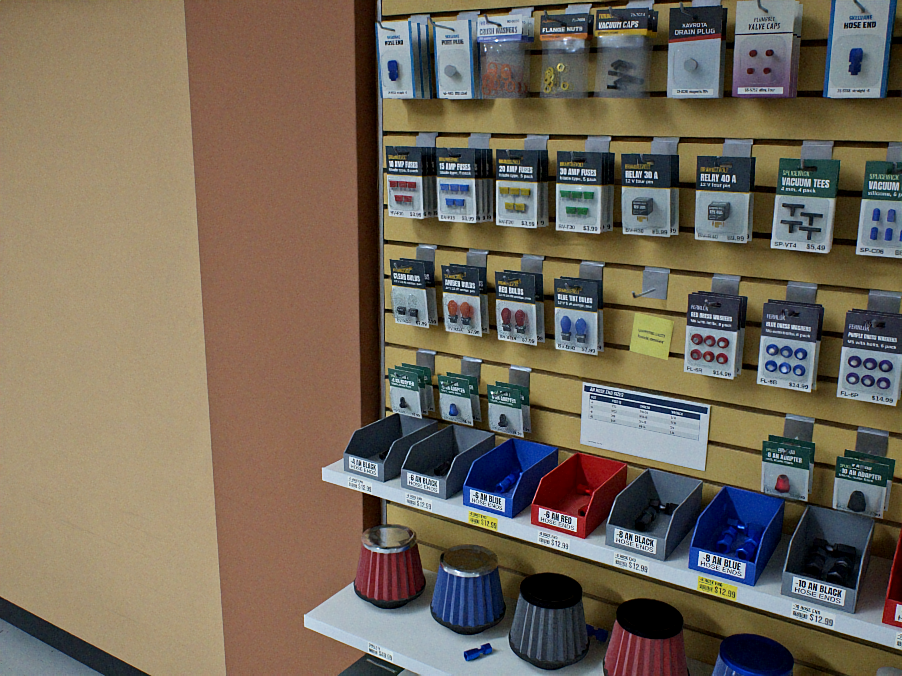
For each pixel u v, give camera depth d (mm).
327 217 1859
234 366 2115
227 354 2120
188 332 2288
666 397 1574
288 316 1982
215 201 2034
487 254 1725
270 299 2002
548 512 1508
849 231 1357
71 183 2430
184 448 2397
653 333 1566
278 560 2174
